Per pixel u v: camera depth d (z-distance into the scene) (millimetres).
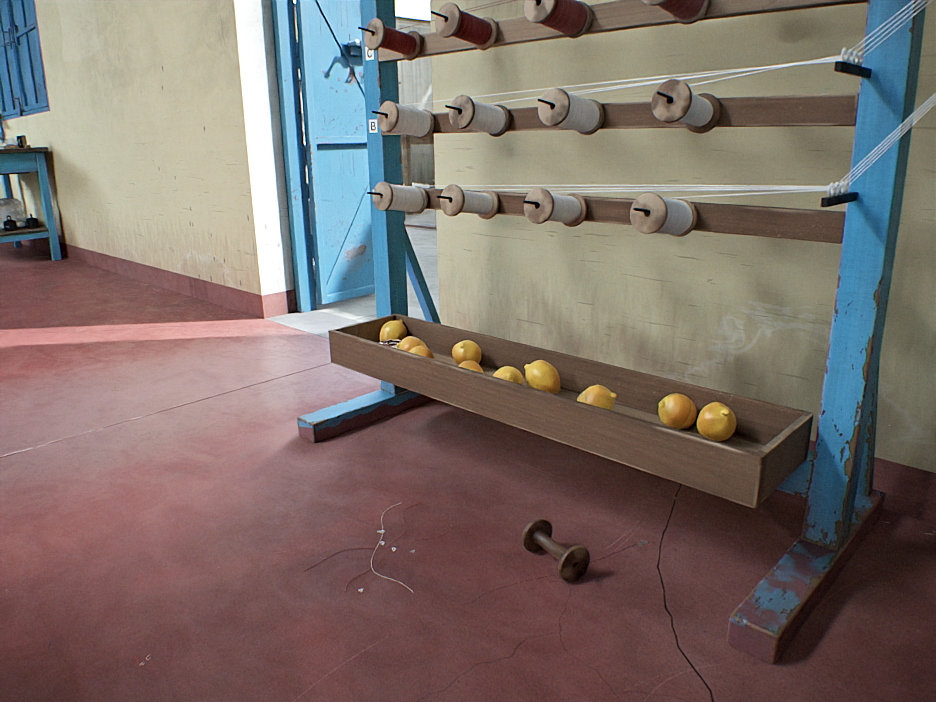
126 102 3371
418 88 9493
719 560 1159
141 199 3490
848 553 1122
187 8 2743
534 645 975
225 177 2815
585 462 1528
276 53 2637
